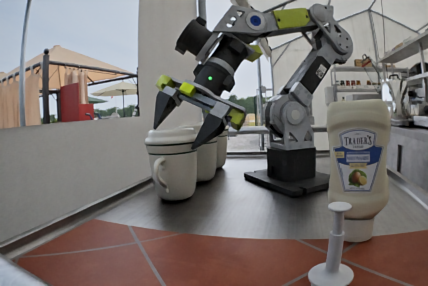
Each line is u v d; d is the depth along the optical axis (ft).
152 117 2.626
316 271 0.570
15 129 1.156
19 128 1.184
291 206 1.244
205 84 1.426
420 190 1.026
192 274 0.708
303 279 0.631
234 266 0.743
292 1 8.915
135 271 0.718
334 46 1.592
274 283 0.633
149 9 2.496
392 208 1.015
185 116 3.337
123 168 2.145
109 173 1.967
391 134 4.721
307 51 14.794
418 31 12.133
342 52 1.598
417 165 3.531
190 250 0.860
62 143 1.514
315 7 1.514
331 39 1.561
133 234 0.990
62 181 1.495
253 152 2.768
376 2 11.872
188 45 1.464
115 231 1.013
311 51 1.754
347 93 14.403
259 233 0.983
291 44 15.028
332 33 1.558
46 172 1.370
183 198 1.428
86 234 0.965
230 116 1.411
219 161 2.218
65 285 0.595
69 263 0.722
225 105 1.393
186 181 1.408
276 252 0.805
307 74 1.567
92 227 1.041
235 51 1.472
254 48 1.541
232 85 1.505
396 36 12.891
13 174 1.128
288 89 1.670
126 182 2.176
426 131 3.301
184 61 3.318
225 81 1.465
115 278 0.670
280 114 1.559
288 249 0.815
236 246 0.874
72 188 1.577
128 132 2.230
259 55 1.573
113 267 0.731
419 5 9.358
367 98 8.395
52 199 1.395
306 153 1.584
